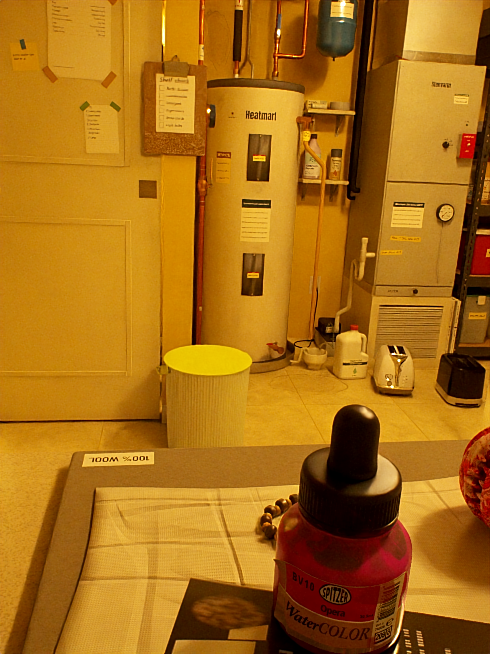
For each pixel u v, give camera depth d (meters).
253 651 0.211
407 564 0.208
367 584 0.198
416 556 0.339
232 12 3.217
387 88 3.009
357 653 0.206
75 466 0.416
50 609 0.288
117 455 0.433
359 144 3.346
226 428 2.223
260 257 3.021
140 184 2.274
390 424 2.639
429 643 0.218
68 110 2.155
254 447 0.456
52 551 0.329
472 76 2.930
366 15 3.167
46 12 2.056
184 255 2.349
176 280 2.373
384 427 2.607
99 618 0.282
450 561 0.336
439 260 3.187
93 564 0.318
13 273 2.295
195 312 3.674
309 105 3.326
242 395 2.242
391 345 3.069
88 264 2.324
